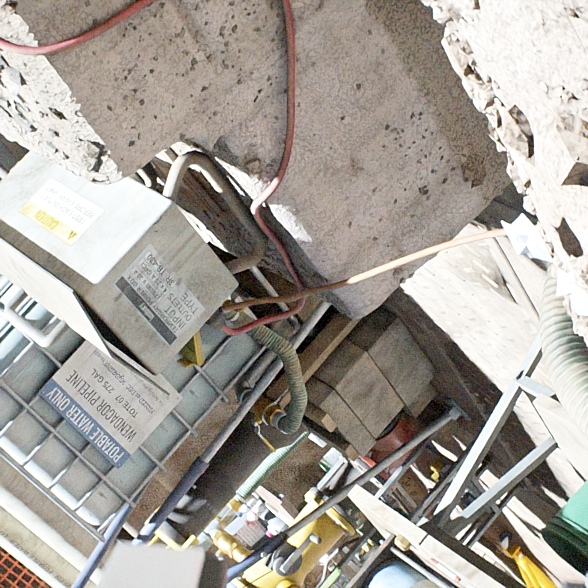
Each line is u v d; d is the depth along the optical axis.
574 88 0.731
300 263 2.008
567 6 0.682
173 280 1.899
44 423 4.836
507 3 0.726
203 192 2.067
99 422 4.981
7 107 1.674
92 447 5.038
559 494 5.885
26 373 4.746
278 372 5.769
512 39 0.746
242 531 7.389
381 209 1.943
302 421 5.628
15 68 1.557
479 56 0.797
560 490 5.816
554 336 1.137
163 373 5.124
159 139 1.662
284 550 5.692
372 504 3.620
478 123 1.975
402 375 5.605
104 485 5.136
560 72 0.731
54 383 4.799
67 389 4.842
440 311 4.982
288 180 1.839
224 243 2.273
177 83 1.643
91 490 5.082
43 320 4.721
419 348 5.613
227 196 1.935
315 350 5.469
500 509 6.206
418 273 4.809
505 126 0.804
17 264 1.952
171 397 5.151
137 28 1.569
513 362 4.841
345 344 5.496
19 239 1.969
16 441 4.823
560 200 0.828
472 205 2.032
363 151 1.878
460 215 2.029
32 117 1.649
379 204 1.936
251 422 5.636
